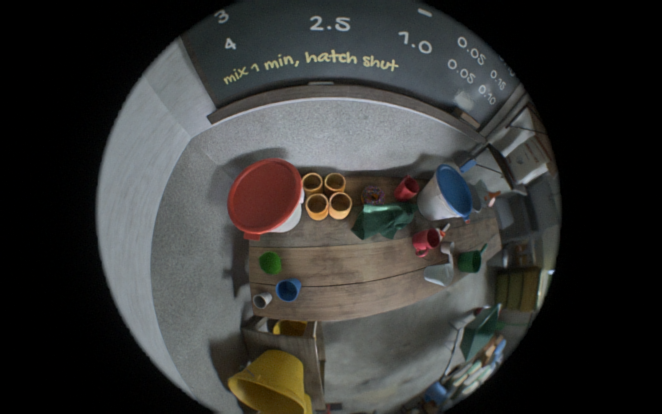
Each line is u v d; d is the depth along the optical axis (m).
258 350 0.306
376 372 0.687
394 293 0.399
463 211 0.314
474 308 0.840
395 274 0.426
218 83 0.113
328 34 0.074
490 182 0.526
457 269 0.411
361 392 0.515
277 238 0.470
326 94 0.176
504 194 0.745
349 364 0.776
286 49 0.096
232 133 0.274
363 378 0.655
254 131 0.292
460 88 0.105
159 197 0.140
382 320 0.997
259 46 0.074
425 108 0.175
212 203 0.370
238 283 0.460
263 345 0.322
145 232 0.092
